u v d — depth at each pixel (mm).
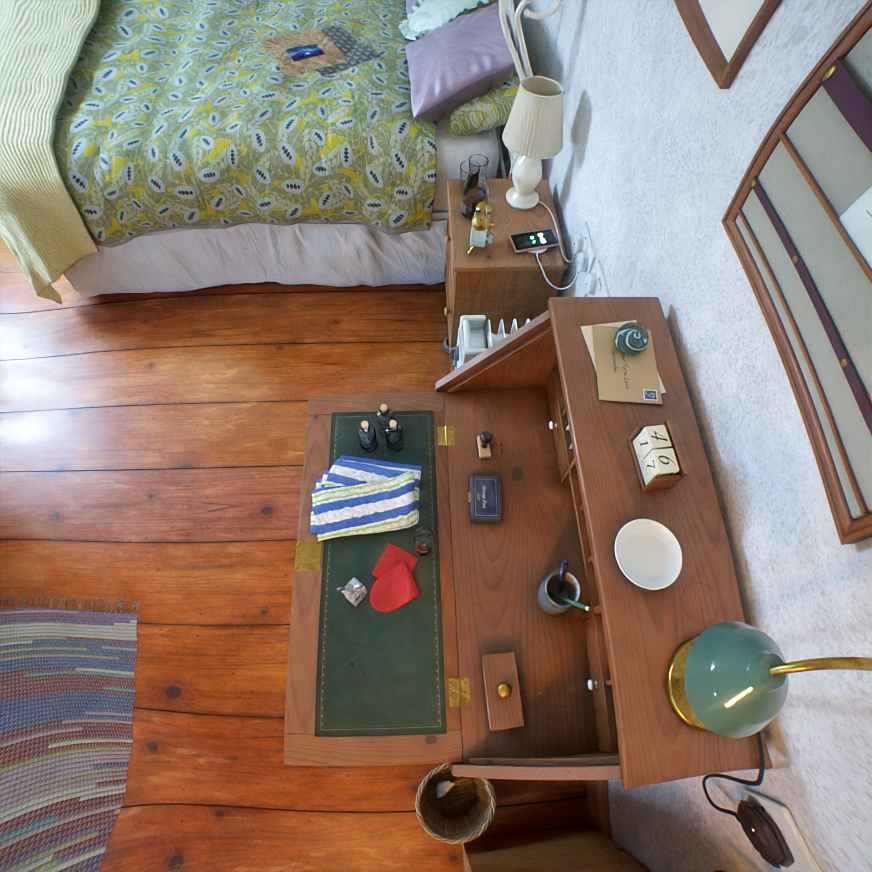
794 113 602
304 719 920
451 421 1202
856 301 522
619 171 1240
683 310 976
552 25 1659
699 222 890
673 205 982
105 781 1461
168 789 1460
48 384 2114
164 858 1388
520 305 1787
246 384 2128
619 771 670
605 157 1324
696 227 903
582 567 1056
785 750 661
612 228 1315
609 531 801
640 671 709
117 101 1838
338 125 1768
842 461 554
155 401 2083
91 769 1474
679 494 831
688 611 747
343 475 1108
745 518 793
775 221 642
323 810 1463
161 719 1556
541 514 1105
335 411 1207
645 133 1066
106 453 1974
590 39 1316
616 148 1243
